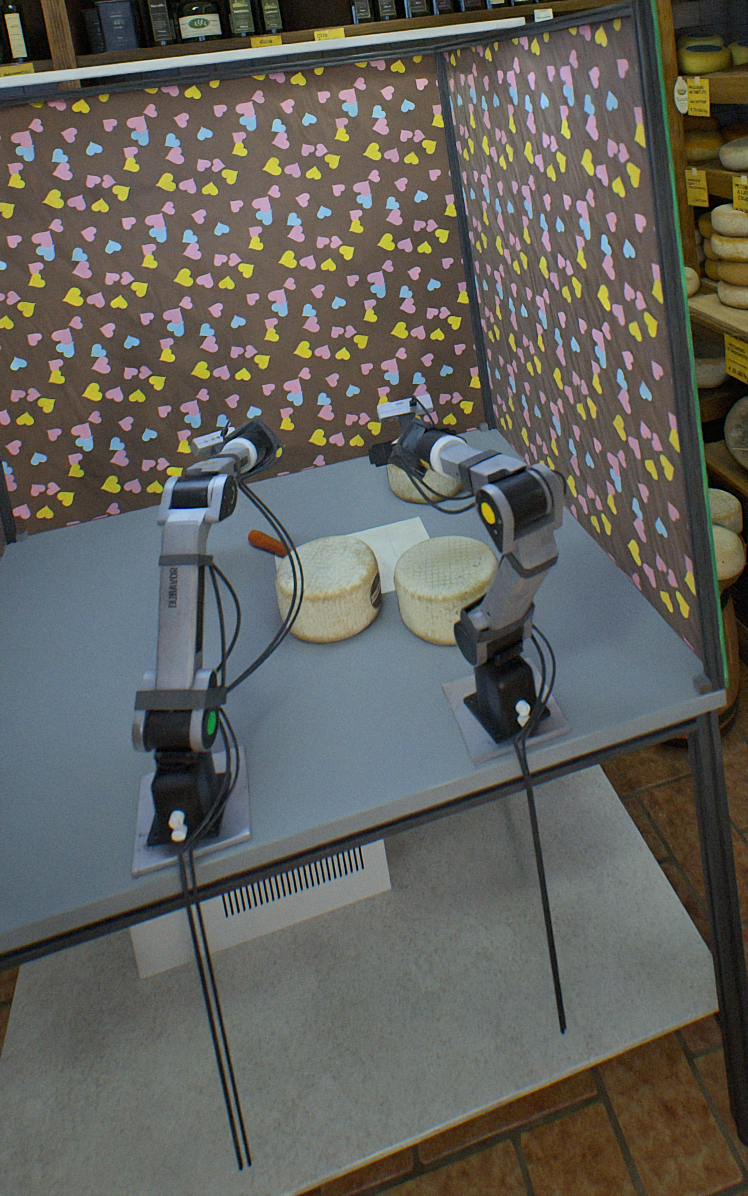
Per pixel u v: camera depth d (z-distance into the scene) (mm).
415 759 1071
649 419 1206
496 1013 1246
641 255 1145
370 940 1374
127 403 1804
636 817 1758
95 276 1766
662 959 1290
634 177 1126
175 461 1840
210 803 1016
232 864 970
